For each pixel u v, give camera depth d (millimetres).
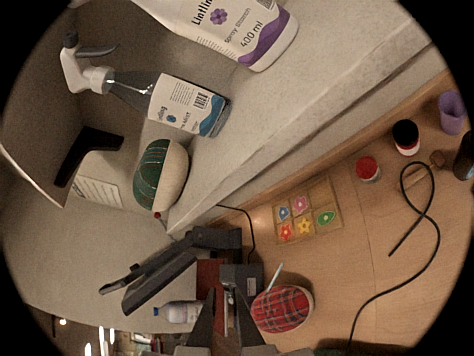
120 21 135
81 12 92
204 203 207
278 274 538
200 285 829
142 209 896
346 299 301
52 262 519
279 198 650
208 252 1142
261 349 67
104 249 766
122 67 208
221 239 835
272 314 367
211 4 75
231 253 854
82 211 766
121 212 924
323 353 237
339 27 60
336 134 369
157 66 222
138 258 866
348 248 353
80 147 284
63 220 664
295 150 435
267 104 118
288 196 580
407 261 207
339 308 306
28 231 469
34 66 75
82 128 299
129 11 125
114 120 315
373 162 300
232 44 108
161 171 257
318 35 77
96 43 152
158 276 514
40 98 117
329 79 67
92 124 311
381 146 326
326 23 70
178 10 77
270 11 83
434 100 177
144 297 451
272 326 351
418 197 221
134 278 553
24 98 83
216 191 175
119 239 848
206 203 207
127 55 191
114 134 350
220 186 165
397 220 258
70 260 603
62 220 659
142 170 256
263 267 616
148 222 1003
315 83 76
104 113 291
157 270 614
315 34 80
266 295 423
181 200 317
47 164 188
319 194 483
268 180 587
